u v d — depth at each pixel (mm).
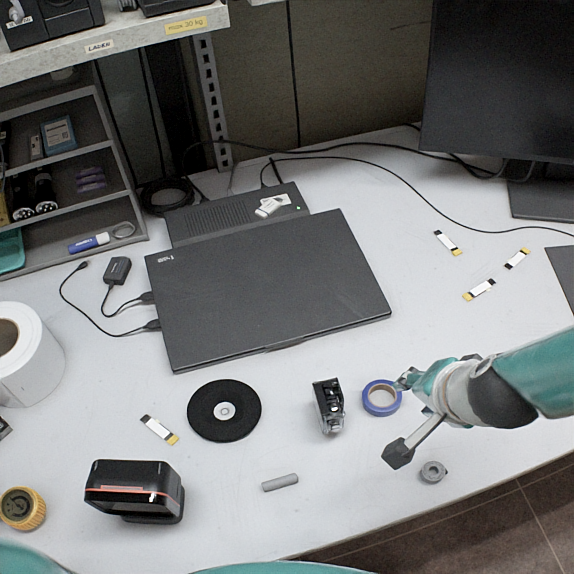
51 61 621
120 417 893
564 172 1119
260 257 1024
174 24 633
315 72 1227
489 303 977
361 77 1271
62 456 856
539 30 800
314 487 806
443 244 1063
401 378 688
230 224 1076
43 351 878
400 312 979
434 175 1178
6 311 903
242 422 862
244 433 854
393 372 911
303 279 996
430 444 832
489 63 870
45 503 808
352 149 1242
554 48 820
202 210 1104
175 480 738
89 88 821
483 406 478
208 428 860
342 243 1033
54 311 1030
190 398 895
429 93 942
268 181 1196
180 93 1117
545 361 401
